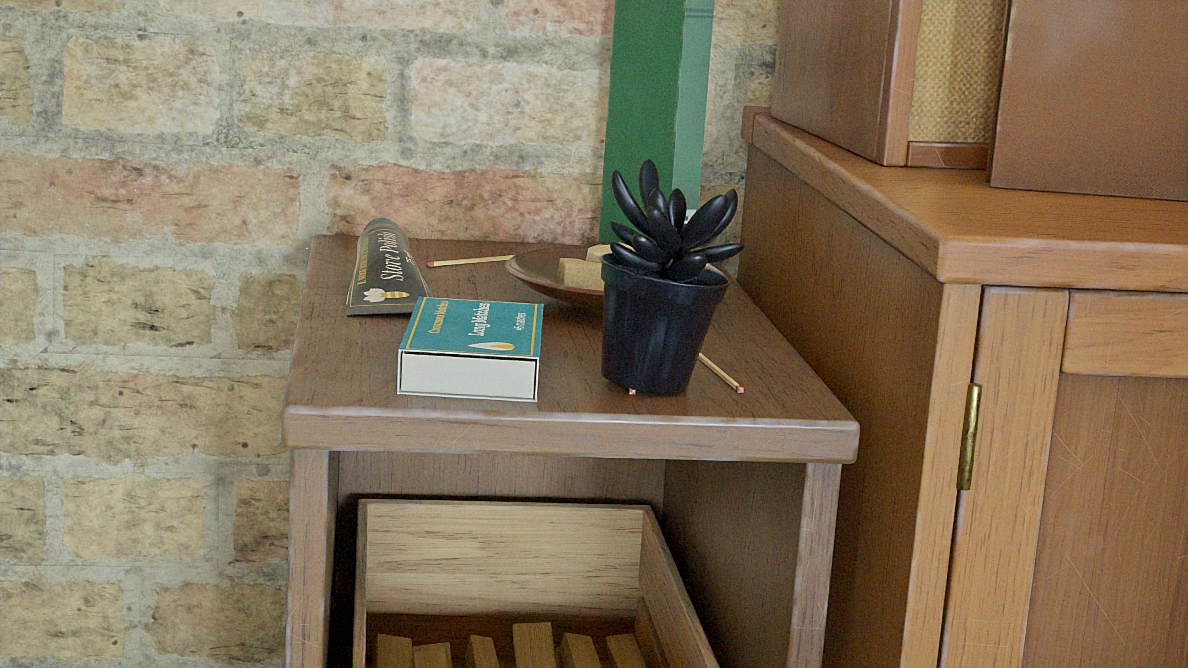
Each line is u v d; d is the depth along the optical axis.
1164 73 0.923
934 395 0.825
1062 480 0.853
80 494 1.256
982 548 0.848
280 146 1.216
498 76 1.215
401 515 1.223
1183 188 0.936
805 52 1.113
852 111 1.035
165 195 1.211
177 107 1.200
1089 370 0.832
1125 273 0.812
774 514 0.945
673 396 0.888
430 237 1.238
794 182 1.103
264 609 1.290
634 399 0.878
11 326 1.220
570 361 0.939
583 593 1.253
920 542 0.842
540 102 1.223
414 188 1.228
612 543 1.246
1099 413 0.846
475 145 1.227
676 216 0.890
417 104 1.214
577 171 1.239
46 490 1.255
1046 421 0.835
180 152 1.208
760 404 0.884
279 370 1.251
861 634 0.924
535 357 0.857
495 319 0.924
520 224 1.242
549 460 1.271
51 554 1.266
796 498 0.899
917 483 0.840
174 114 1.201
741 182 1.259
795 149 1.077
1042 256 0.806
